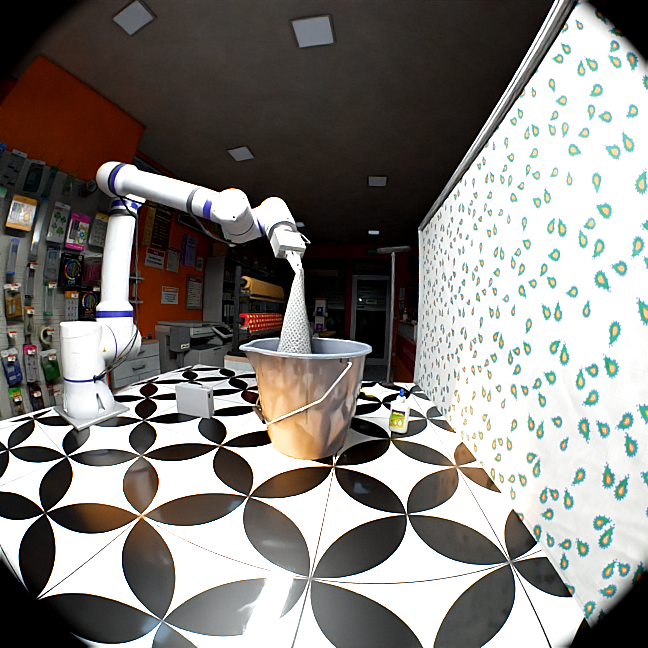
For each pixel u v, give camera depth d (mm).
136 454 398
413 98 1291
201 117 1459
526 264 358
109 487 262
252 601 146
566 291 253
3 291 488
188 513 282
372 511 342
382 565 219
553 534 151
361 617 132
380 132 1774
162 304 2470
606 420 145
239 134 1789
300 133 1843
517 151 320
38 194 617
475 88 1016
